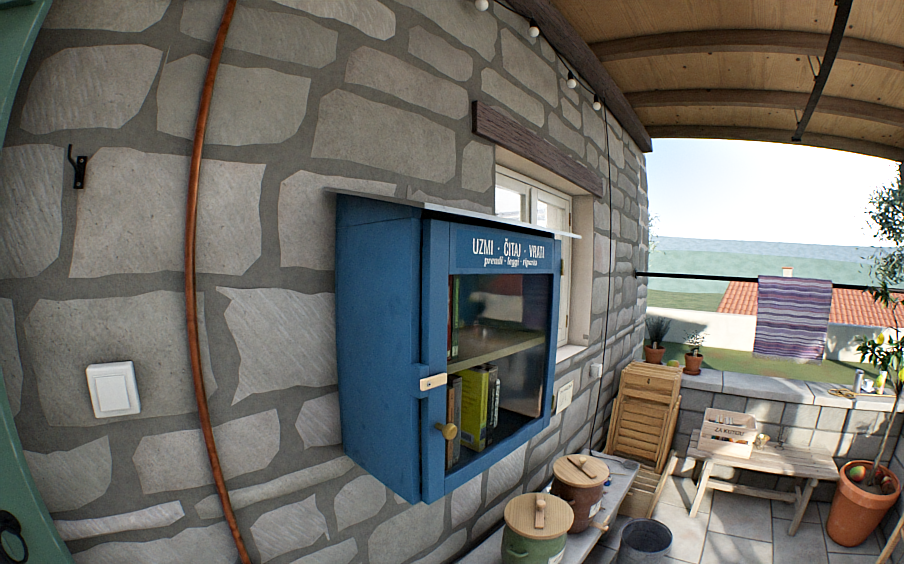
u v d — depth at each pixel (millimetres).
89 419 336
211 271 503
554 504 978
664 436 1768
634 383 1950
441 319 519
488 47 981
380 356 561
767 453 1375
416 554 901
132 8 298
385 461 573
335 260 659
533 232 841
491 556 1043
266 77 521
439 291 513
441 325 520
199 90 432
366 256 578
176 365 452
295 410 629
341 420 681
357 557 738
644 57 1500
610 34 1378
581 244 1756
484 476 1129
